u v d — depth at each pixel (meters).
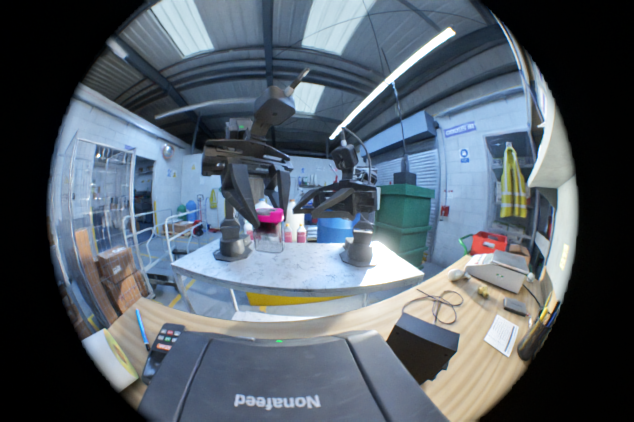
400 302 0.315
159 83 1.236
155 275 0.904
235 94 3.318
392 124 3.218
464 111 1.099
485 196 1.063
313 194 0.263
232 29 0.976
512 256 0.172
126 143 1.046
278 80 2.864
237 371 0.051
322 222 1.560
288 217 1.478
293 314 1.181
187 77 1.851
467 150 1.277
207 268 0.437
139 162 3.265
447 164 1.742
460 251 1.477
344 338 0.102
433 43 0.466
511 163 0.346
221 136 5.977
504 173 0.428
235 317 0.819
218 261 0.513
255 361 0.065
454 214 1.666
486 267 0.252
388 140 2.856
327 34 1.477
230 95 3.291
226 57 1.754
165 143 2.465
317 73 2.777
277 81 3.087
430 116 1.759
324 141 7.114
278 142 7.553
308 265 0.575
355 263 0.576
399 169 3.014
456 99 1.209
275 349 0.082
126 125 0.867
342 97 3.831
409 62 0.961
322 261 0.618
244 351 0.072
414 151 2.466
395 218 1.744
